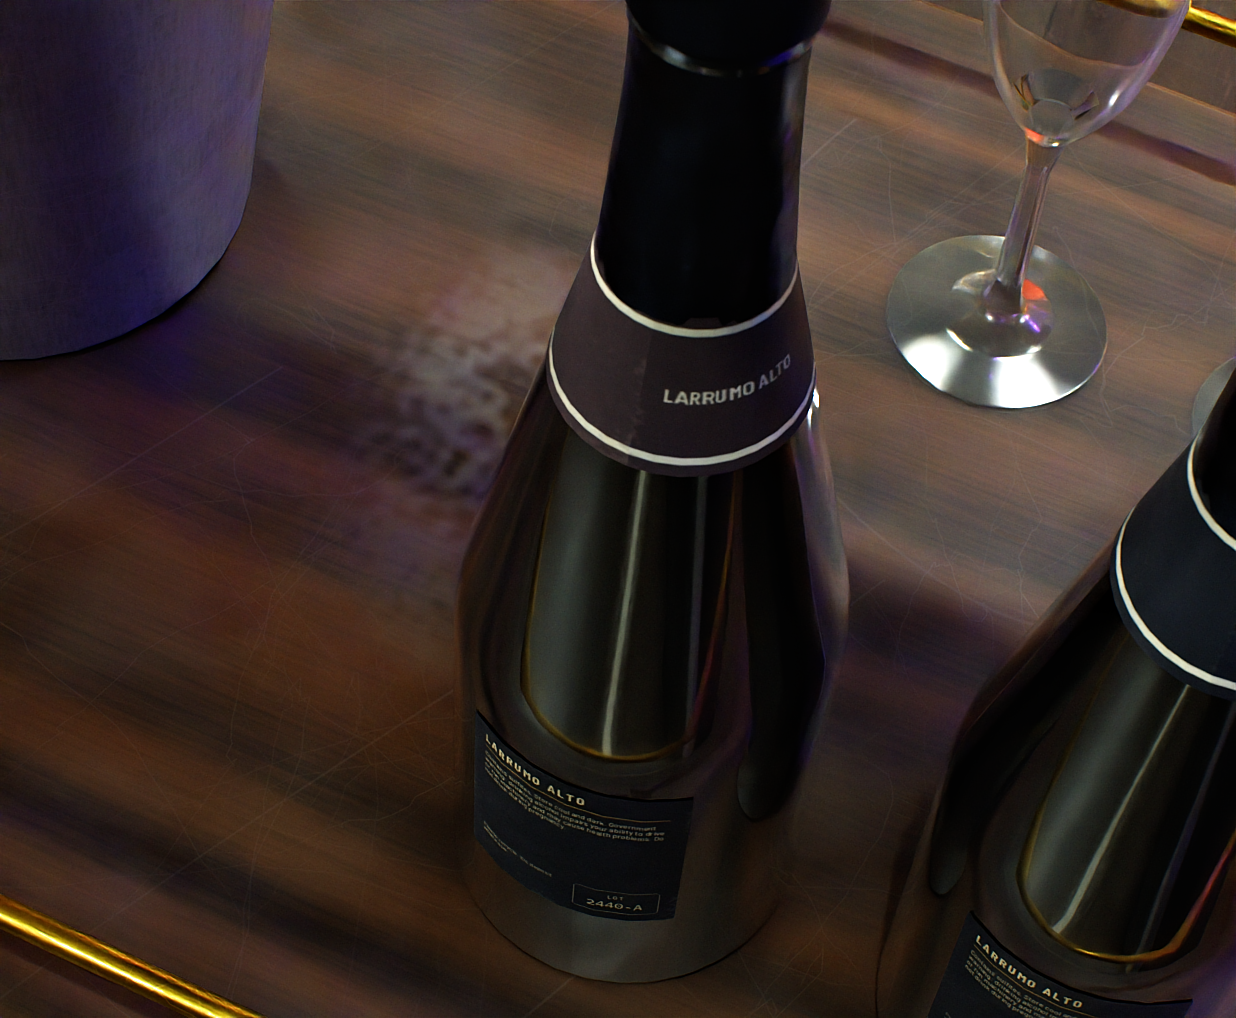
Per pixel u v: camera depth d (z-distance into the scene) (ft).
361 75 2.687
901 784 2.258
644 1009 2.130
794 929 2.177
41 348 2.440
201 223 2.425
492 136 2.648
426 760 2.249
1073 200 2.640
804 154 2.655
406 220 2.581
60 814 2.201
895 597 2.364
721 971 2.153
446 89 2.681
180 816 2.207
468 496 2.403
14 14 1.993
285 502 2.389
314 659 2.299
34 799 2.208
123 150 2.220
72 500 2.379
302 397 2.456
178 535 2.364
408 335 2.502
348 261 2.549
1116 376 2.517
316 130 2.642
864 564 2.382
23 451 2.407
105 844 2.188
